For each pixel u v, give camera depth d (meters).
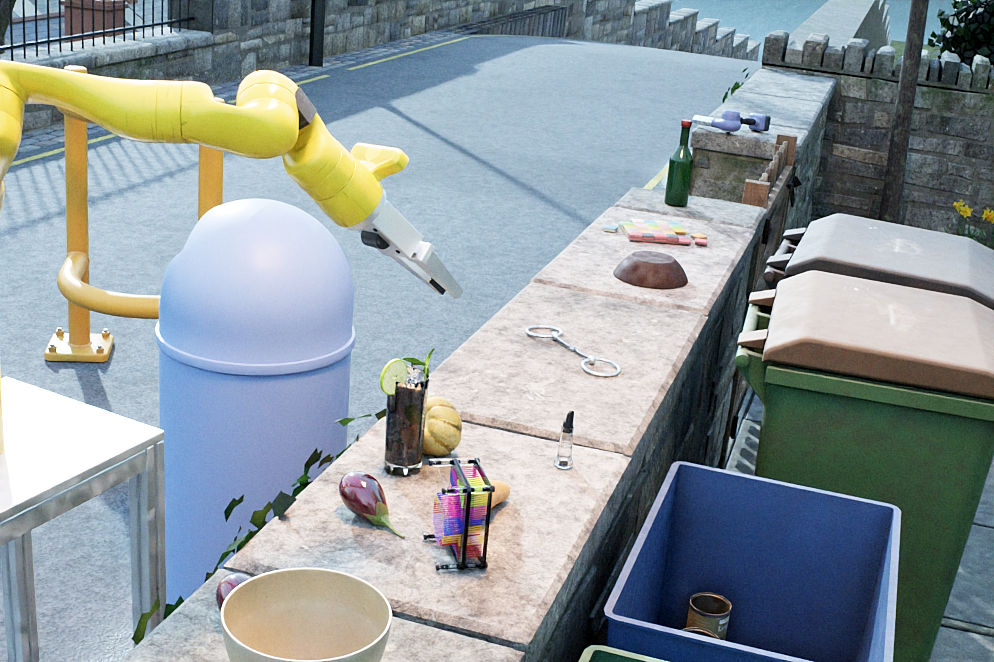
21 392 2.022
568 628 1.892
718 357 3.381
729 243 3.357
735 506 2.243
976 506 2.457
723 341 3.426
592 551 1.867
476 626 1.558
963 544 2.487
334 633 1.423
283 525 1.743
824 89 6.319
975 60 6.681
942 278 2.890
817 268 2.970
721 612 2.274
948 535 2.470
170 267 2.852
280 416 2.867
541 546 1.752
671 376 2.419
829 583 2.229
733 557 2.272
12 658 2.215
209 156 4.035
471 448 2.033
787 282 2.824
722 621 2.220
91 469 1.805
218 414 2.848
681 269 2.969
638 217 3.534
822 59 6.851
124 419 1.962
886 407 2.413
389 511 1.806
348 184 1.475
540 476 1.957
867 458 2.460
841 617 2.240
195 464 2.911
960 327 2.557
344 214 1.496
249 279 2.764
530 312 2.689
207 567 2.989
